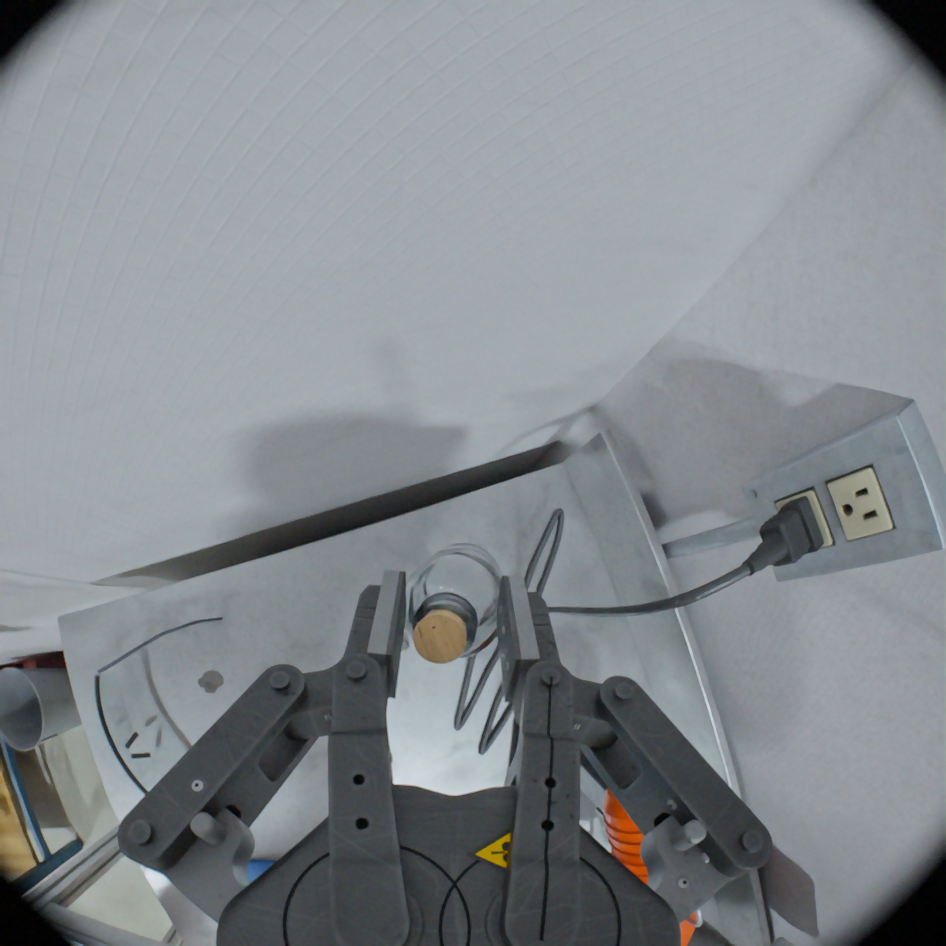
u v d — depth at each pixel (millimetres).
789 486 191
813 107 97
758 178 142
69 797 683
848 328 161
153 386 145
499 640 127
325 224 114
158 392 151
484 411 331
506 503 420
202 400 172
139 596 312
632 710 82
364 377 216
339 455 305
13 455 126
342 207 111
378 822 54
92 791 721
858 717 180
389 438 311
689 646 312
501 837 56
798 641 236
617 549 390
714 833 52
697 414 298
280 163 87
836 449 157
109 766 243
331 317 160
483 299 188
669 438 336
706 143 118
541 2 61
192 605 323
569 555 414
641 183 137
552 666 95
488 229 143
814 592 220
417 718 333
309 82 68
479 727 340
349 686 85
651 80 88
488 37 69
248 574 346
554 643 108
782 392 218
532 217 143
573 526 426
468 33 67
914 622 145
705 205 158
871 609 175
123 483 203
